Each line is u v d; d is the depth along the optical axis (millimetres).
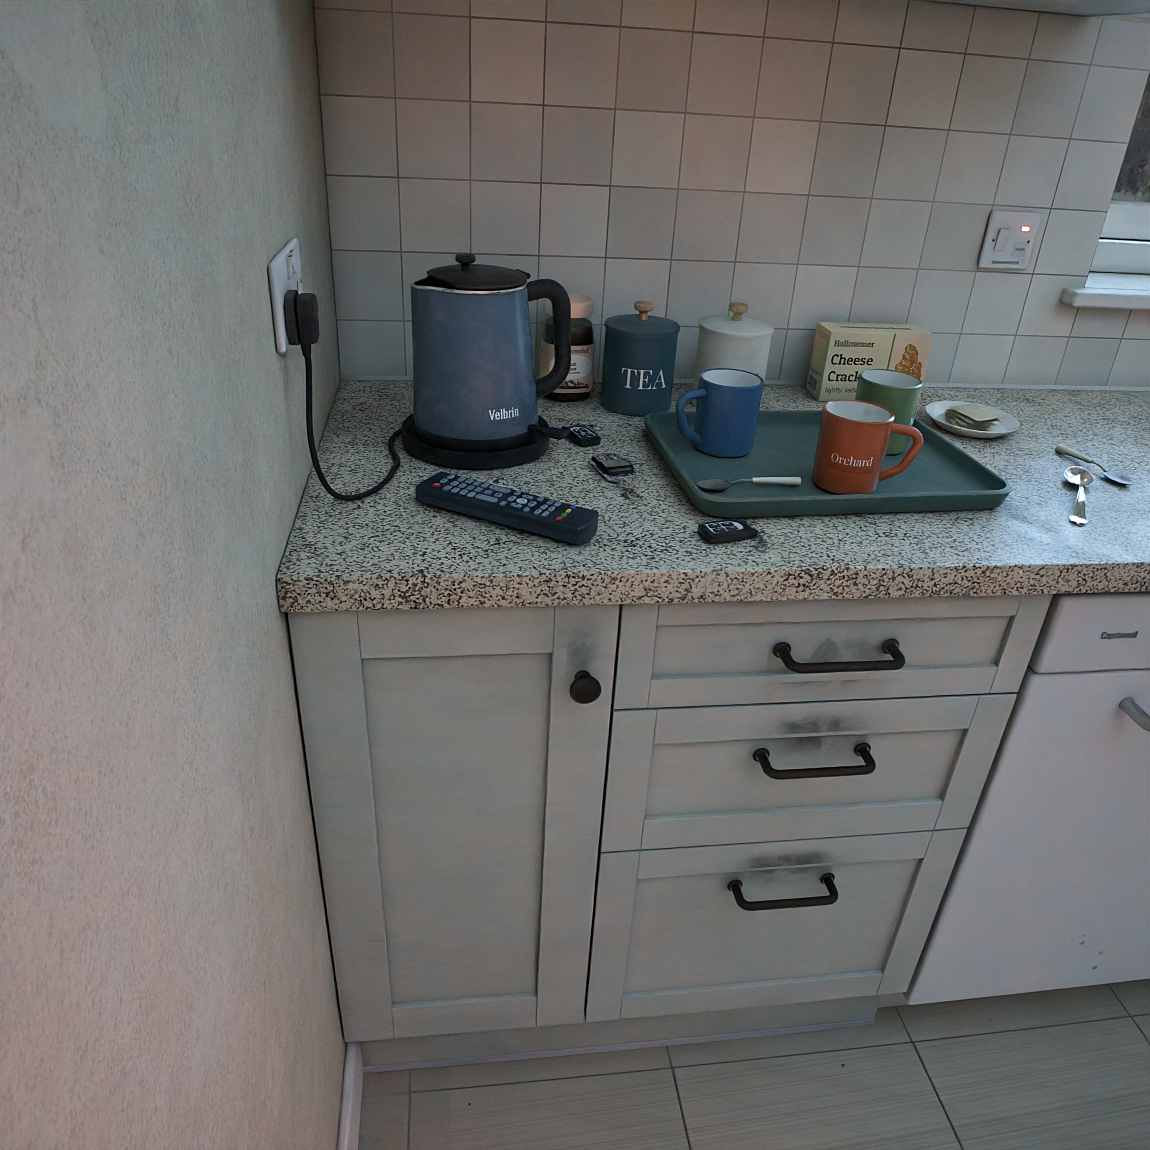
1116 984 1553
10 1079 326
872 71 1251
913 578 941
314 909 1030
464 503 967
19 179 348
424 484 989
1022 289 1441
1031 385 1529
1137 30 1267
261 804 767
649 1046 1412
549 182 1270
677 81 1227
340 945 1134
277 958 816
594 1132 1293
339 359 1364
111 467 443
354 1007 1198
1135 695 1099
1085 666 1057
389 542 918
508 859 1107
